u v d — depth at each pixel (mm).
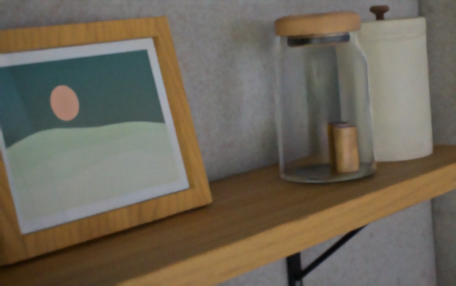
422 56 1186
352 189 1021
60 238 844
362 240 1371
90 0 1000
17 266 807
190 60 1111
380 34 1161
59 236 844
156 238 870
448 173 1115
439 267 1520
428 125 1195
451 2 1464
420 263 1490
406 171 1098
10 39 852
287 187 1059
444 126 1491
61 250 852
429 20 1487
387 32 1160
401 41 1165
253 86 1195
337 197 987
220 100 1149
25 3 938
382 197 1010
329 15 1053
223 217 935
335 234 946
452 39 1469
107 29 937
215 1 1145
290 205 966
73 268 788
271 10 1223
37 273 780
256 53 1200
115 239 878
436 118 1497
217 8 1147
